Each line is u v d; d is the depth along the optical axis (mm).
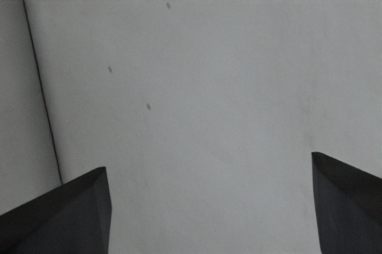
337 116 784
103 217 190
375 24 702
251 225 977
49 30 1217
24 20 1258
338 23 737
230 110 922
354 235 156
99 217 185
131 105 1103
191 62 948
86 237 177
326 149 815
